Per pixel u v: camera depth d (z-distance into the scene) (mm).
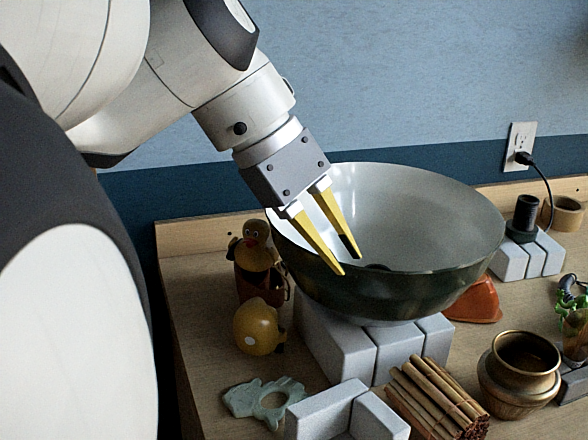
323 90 1014
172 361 1183
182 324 878
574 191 1305
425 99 1088
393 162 1130
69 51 171
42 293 66
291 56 967
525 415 700
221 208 1058
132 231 1022
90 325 73
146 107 422
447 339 780
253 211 1068
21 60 150
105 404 71
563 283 971
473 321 899
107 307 78
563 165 1284
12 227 63
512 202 1253
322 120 1041
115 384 74
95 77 199
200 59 405
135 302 92
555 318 918
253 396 737
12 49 144
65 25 163
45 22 153
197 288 964
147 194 999
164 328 1139
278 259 971
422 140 1128
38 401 60
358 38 989
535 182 1249
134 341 84
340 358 729
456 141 1155
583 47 1150
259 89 508
